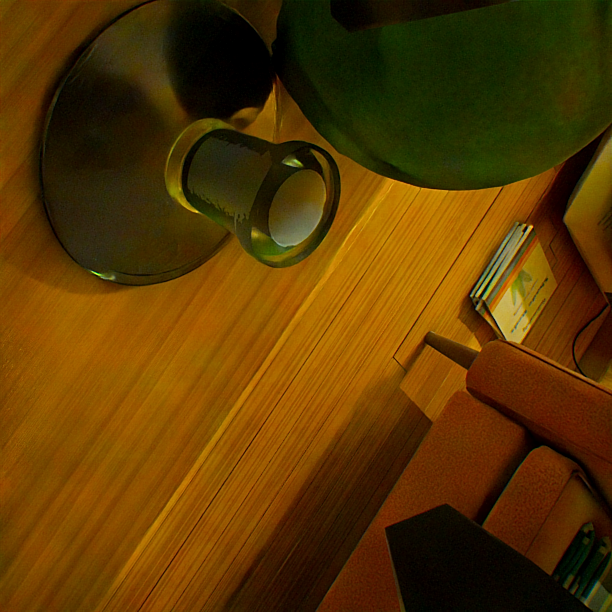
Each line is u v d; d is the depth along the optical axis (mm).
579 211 1945
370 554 1587
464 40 148
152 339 202
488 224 1839
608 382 2407
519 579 108
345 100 165
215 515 1515
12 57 155
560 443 1538
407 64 153
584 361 2456
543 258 1985
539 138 158
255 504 1589
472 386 1657
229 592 1627
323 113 172
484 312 1890
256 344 229
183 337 209
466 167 165
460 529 117
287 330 1481
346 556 1898
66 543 205
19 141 161
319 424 1647
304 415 1602
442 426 1645
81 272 181
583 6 145
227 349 222
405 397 1842
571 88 151
